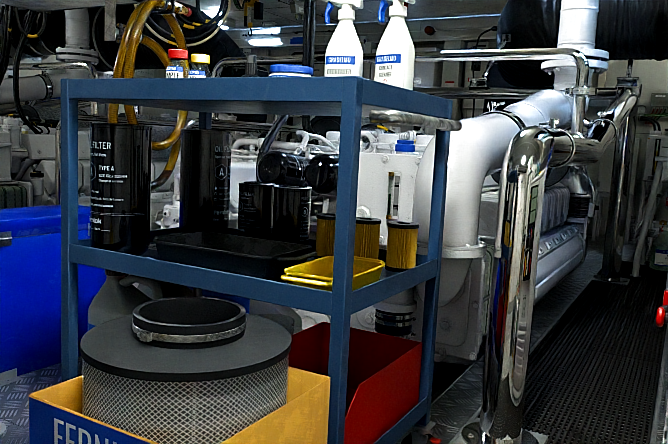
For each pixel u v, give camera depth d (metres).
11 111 5.007
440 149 1.442
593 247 5.527
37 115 4.697
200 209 1.652
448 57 2.553
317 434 1.029
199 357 0.867
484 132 1.775
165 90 1.242
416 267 1.357
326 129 3.478
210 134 1.632
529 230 1.620
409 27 6.978
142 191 1.428
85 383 0.894
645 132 6.091
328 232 1.528
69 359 1.461
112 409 0.852
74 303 1.457
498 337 1.670
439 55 2.569
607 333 2.861
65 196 1.417
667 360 2.518
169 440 0.837
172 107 1.576
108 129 1.375
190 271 1.248
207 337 0.899
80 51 5.140
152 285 1.426
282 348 0.935
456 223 1.683
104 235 1.405
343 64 1.348
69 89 1.382
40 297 2.066
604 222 6.341
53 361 2.135
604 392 2.159
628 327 3.015
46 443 0.911
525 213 1.613
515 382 1.670
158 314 1.019
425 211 1.707
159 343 0.894
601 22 3.787
